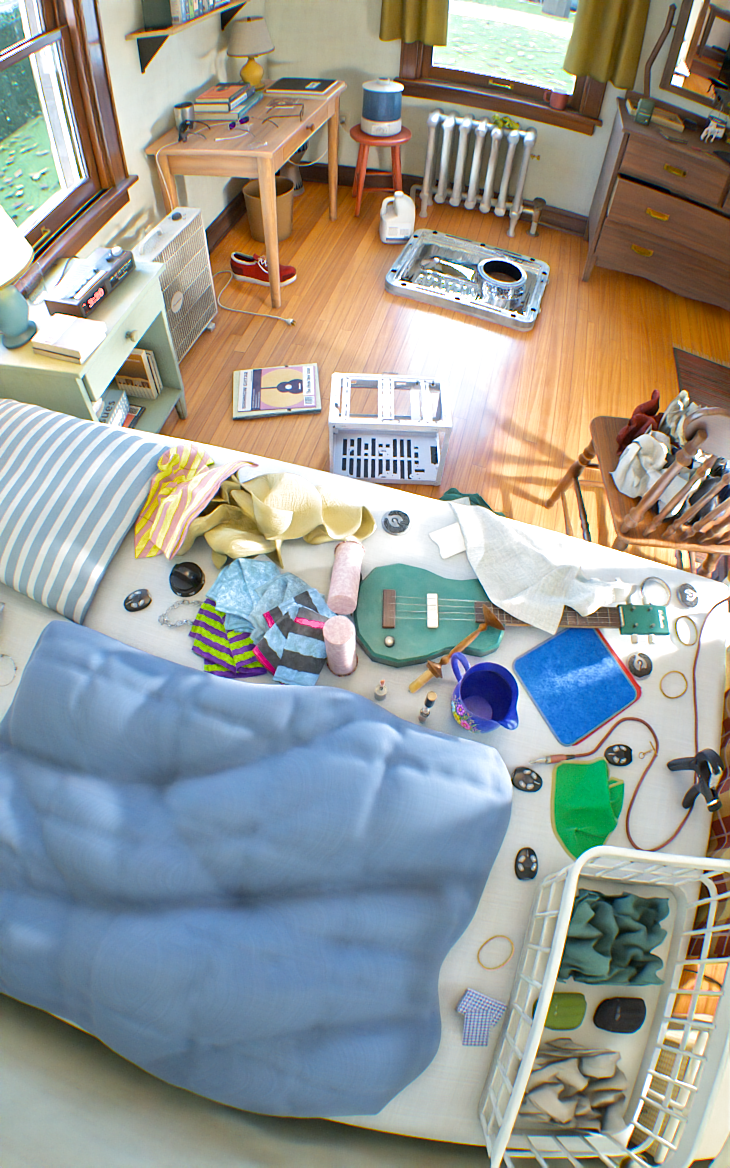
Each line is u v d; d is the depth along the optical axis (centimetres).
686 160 187.6
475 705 109.5
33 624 113.9
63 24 116.1
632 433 156.3
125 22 134.2
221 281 253.1
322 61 230.8
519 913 93.7
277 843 83.1
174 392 202.9
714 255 216.5
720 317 261.6
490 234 277.1
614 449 158.4
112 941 73.3
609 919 85.4
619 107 198.2
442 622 112.8
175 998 69.2
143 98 166.7
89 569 112.4
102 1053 90.8
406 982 75.4
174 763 94.9
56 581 110.7
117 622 114.6
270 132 184.4
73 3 108.8
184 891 82.1
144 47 148.3
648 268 240.9
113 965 70.3
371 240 269.6
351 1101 64.3
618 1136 72.7
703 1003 133.0
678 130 192.5
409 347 235.2
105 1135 58.6
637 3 154.6
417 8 192.4
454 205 269.4
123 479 120.0
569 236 282.1
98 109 147.2
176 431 213.7
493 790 92.9
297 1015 69.1
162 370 196.9
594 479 210.0
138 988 69.0
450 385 226.6
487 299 247.7
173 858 83.4
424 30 200.4
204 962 72.2
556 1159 83.6
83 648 99.1
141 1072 89.2
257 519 112.3
